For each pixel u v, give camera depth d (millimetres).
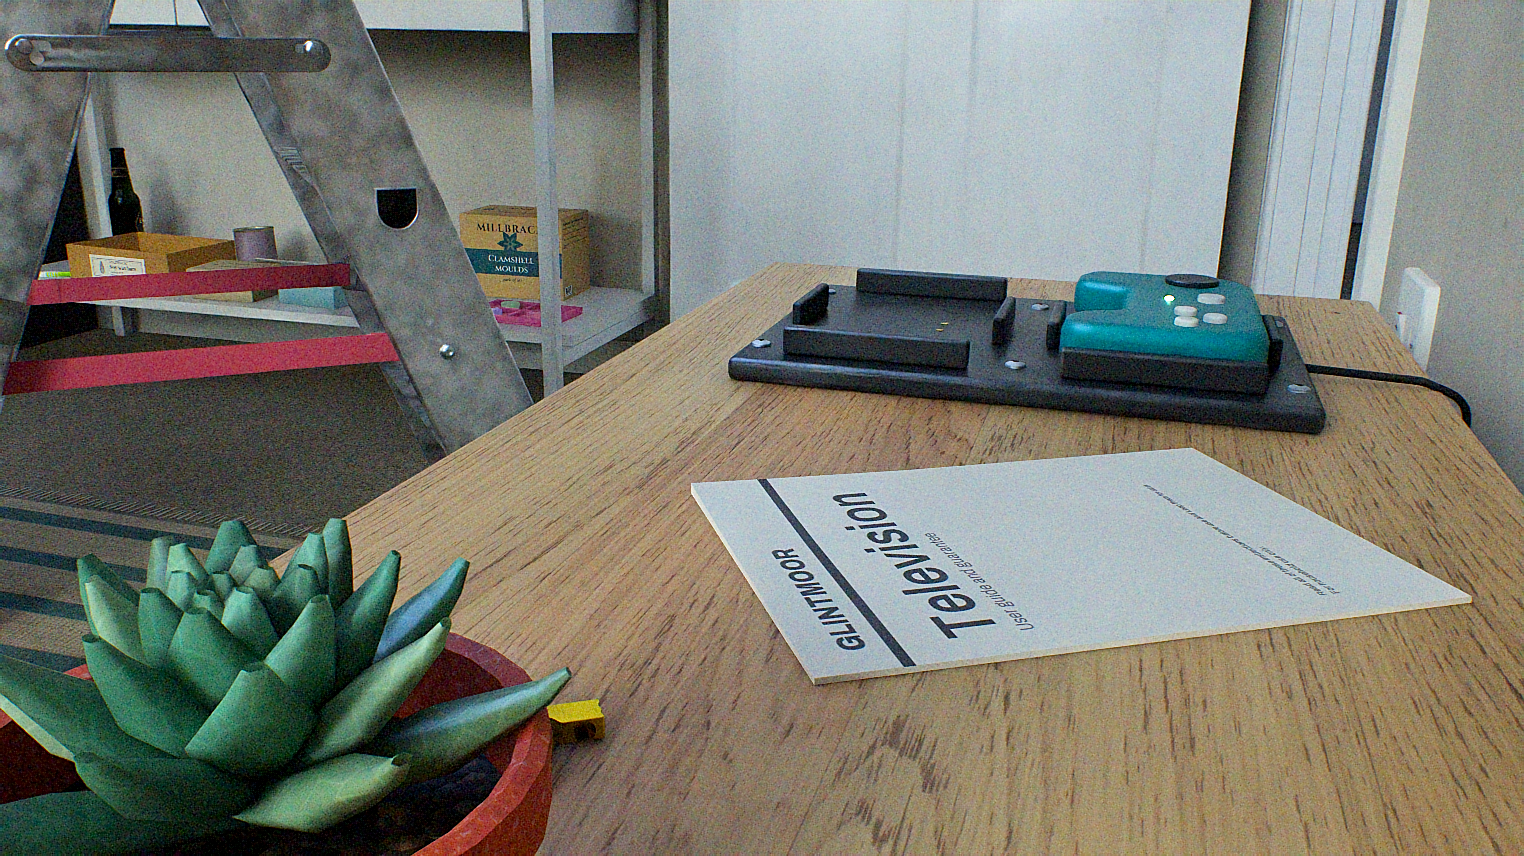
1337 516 458
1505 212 728
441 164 2520
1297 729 317
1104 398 570
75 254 2381
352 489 1898
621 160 2411
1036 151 2050
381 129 1047
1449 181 869
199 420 2212
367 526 435
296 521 1774
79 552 1654
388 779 160
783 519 439
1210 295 639
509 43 2407
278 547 1680
